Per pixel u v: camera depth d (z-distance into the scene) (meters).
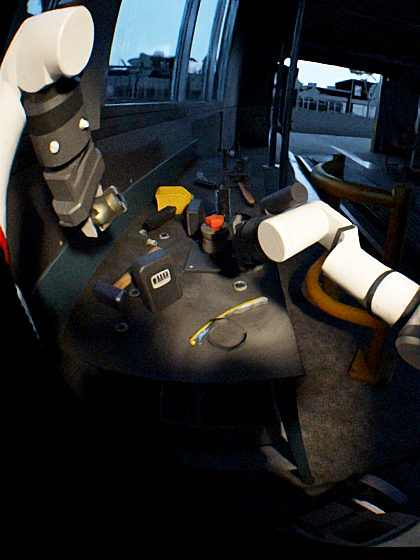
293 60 3.207
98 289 0.296
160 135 1.259
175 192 0.872
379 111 9.348
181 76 1.656
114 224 0.516
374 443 0.717
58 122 0.128
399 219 1.040
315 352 1.228
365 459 0.627
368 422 0.831
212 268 0.560
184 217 0.797
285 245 0.336
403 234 1.058
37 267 0.188
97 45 0.491
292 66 3.215
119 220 0.551
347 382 1.058
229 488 0.279
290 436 0.380
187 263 0.545
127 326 0.284
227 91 4.415
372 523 0.129
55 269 0.204
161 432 0.376
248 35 6.968
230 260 0.616
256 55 5.042
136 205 0.690
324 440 0.698
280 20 6.321
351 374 1.090
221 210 0.741
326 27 5.358
